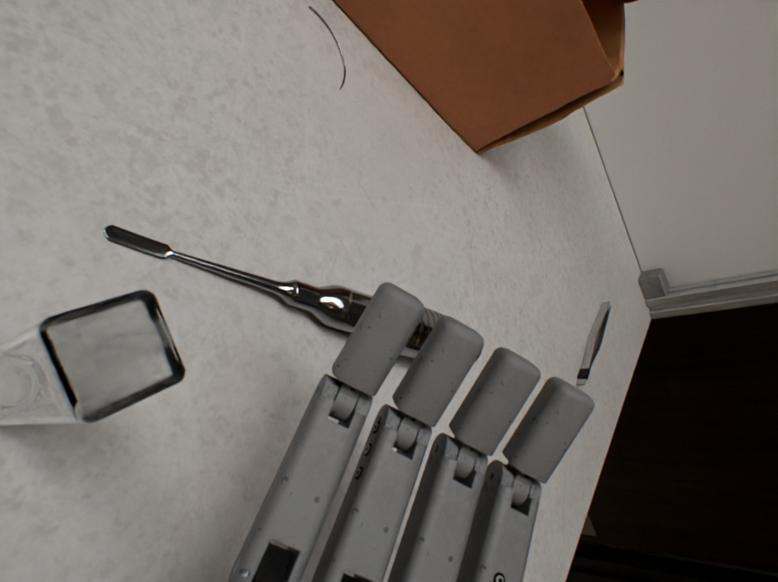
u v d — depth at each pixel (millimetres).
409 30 297
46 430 149
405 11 288
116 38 189
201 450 182
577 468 405
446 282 319
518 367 135
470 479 139
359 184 275
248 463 194
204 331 191
